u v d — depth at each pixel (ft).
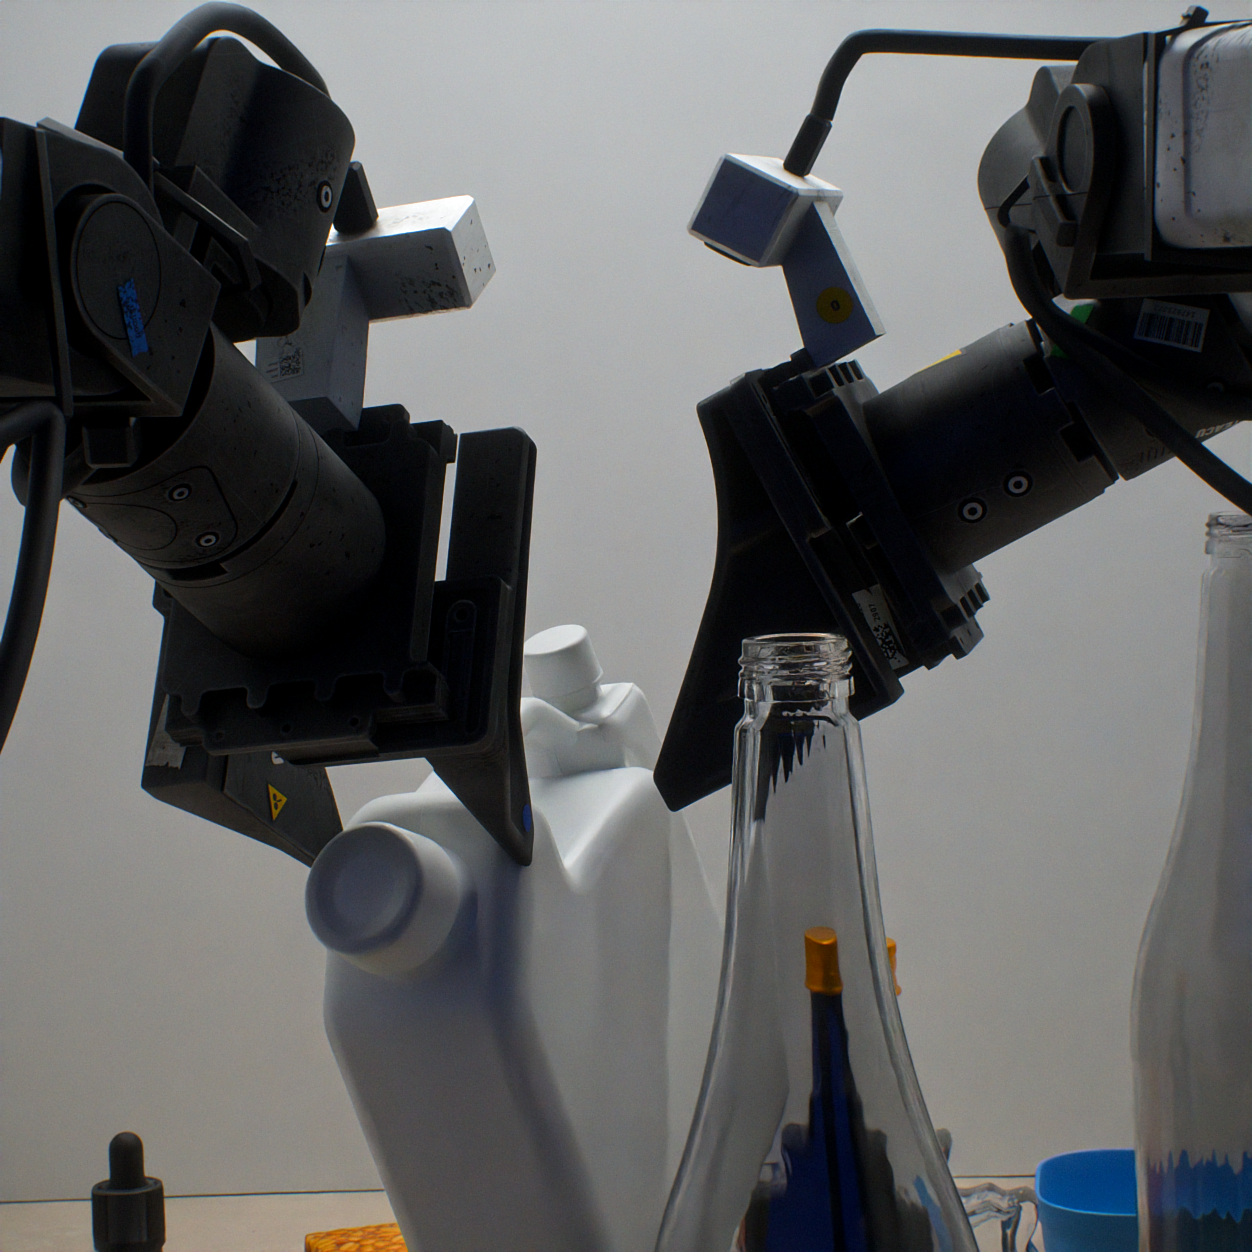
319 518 2.940
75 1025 5.090
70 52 4.969
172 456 2.769
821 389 3.249
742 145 4.939
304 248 2.897
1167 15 4.899
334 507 2.961
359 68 4.953
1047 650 4.983
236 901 5.064
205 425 2.778
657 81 4.937
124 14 4.961
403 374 4.988
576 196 4.955
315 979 5.069
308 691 3.047
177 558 2.883
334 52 4.952
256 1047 5.082
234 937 5.069
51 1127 5.105
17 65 4.973
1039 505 3.277
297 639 3.018
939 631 3.246
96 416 2.725
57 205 2.605
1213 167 2.900
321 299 3.146
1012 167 3.424
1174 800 4.993
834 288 3.313
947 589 3.254
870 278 4.948
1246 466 4.948
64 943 5.080
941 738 5.000
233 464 2.823
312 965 5.068
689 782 3.302
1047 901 5.014
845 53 3.362
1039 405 3.234
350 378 3.145
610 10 4.931
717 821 5.024
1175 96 2.938
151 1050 5.089
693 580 4.996
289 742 3.031
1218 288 3.176
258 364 3.145
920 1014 5.036
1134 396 3.156
